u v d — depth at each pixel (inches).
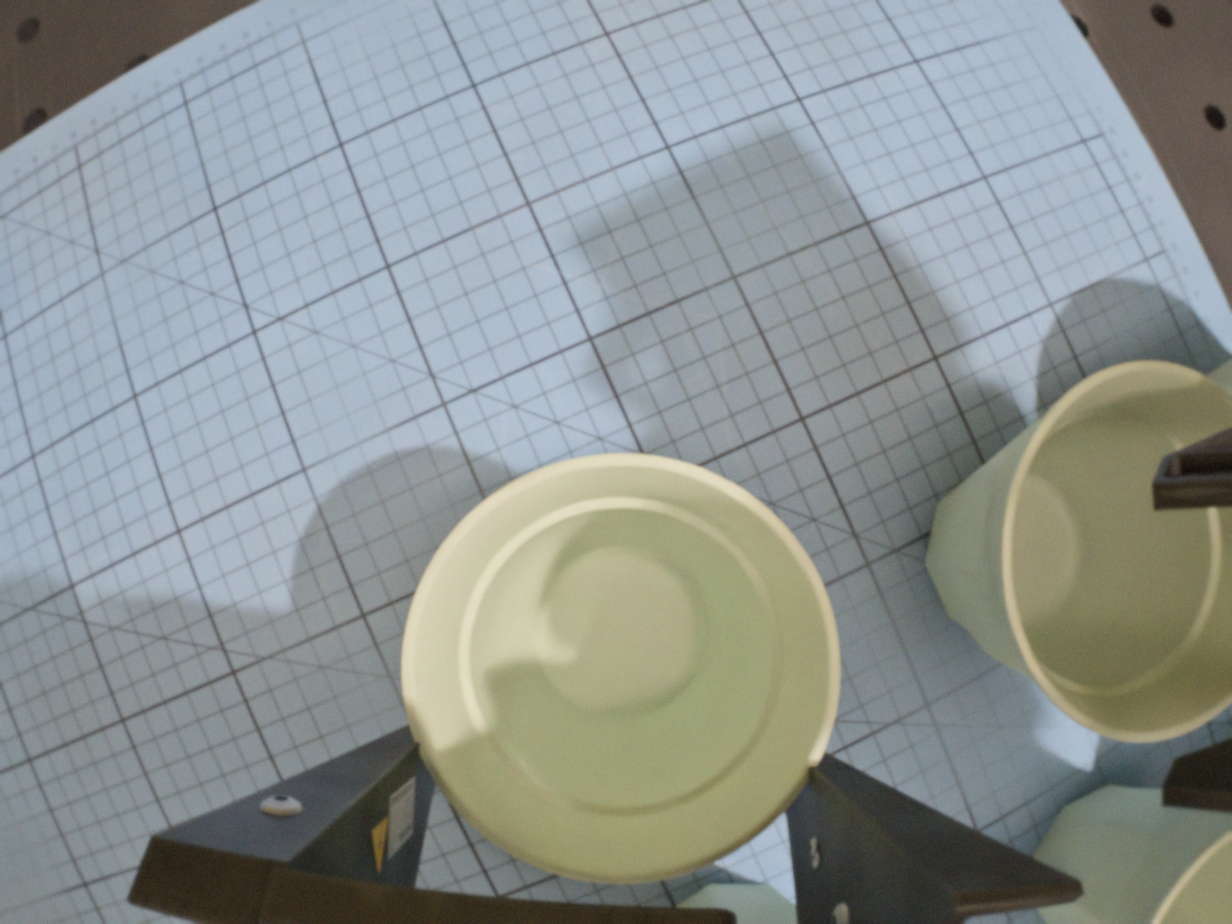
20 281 10.31
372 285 10.33
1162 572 8.33
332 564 10.01
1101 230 10.54
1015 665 7.46
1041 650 8.92
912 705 9.93
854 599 10.05
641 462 6.59
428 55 10.65
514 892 9.66
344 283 10.33
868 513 10.14
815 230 10.46
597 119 10.57
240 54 10.65
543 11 10.72
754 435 10.21
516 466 10.15
